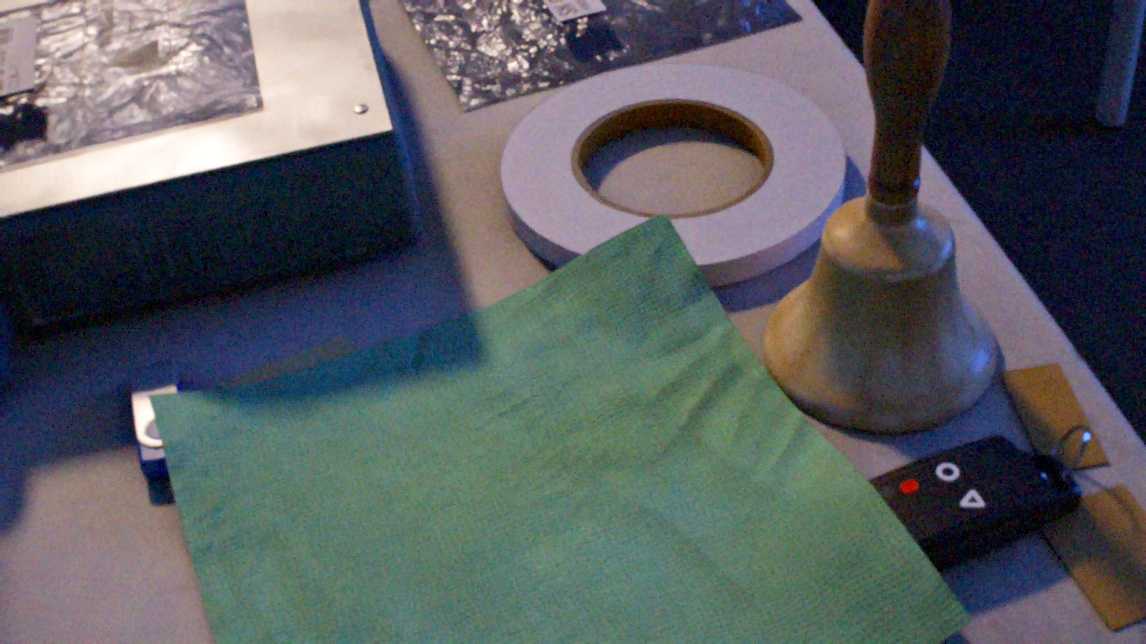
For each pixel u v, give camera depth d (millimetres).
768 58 650
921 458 464
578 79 648
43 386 525
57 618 442
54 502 480
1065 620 411
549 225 551
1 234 505
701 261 528
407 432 490
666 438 478
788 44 658
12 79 546
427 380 508
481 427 489
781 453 465
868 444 471
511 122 628
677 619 423
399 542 454
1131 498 442
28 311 528
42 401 518
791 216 543
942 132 1847
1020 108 1875
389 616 432
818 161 568
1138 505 439
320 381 512
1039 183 1752
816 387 480
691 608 426
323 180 524
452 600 435
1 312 516
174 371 520
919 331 465
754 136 588
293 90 548
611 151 605
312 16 591
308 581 445
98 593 449
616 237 534
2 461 497
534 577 439
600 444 479
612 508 458
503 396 499
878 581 416
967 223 551
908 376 469
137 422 490
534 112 609
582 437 482
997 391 483
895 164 441
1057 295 1597
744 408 485
